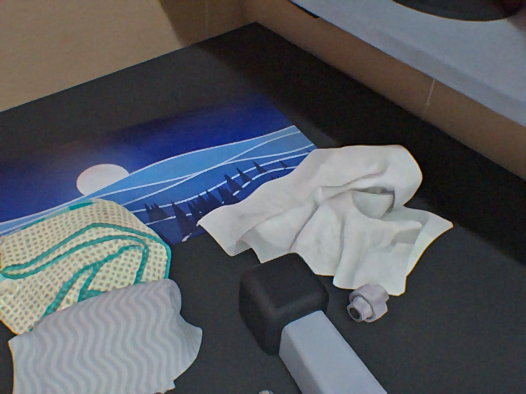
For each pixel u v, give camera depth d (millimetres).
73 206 695
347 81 973
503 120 820
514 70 530
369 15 594
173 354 570
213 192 761
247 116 885
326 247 670
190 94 923
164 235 703
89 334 545
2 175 764
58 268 609
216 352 597
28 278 618
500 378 593
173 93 922
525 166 824
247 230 709
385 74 943
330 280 671
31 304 598
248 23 1150
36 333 553
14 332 602
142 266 628
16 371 558
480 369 599
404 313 643
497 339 626
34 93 946
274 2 1069
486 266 698
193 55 1007
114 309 559
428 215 718
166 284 583
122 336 549
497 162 855
